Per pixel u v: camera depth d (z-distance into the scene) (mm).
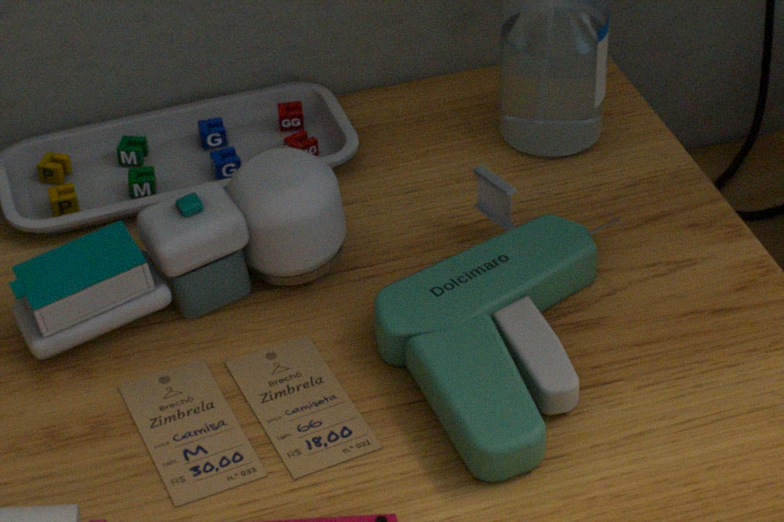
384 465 717
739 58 1056
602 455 718
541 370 732
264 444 729
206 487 707
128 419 745
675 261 828
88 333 768
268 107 945
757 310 795
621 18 1005
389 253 840
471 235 851
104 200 881
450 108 951
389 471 714
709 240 841
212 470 716
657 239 843
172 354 781
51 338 761
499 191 825
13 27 878
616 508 691
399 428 735
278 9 925
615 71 980
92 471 718
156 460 722
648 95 1051
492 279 780
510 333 754
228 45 929
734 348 772
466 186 886
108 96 925
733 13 1031
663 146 913
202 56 928
